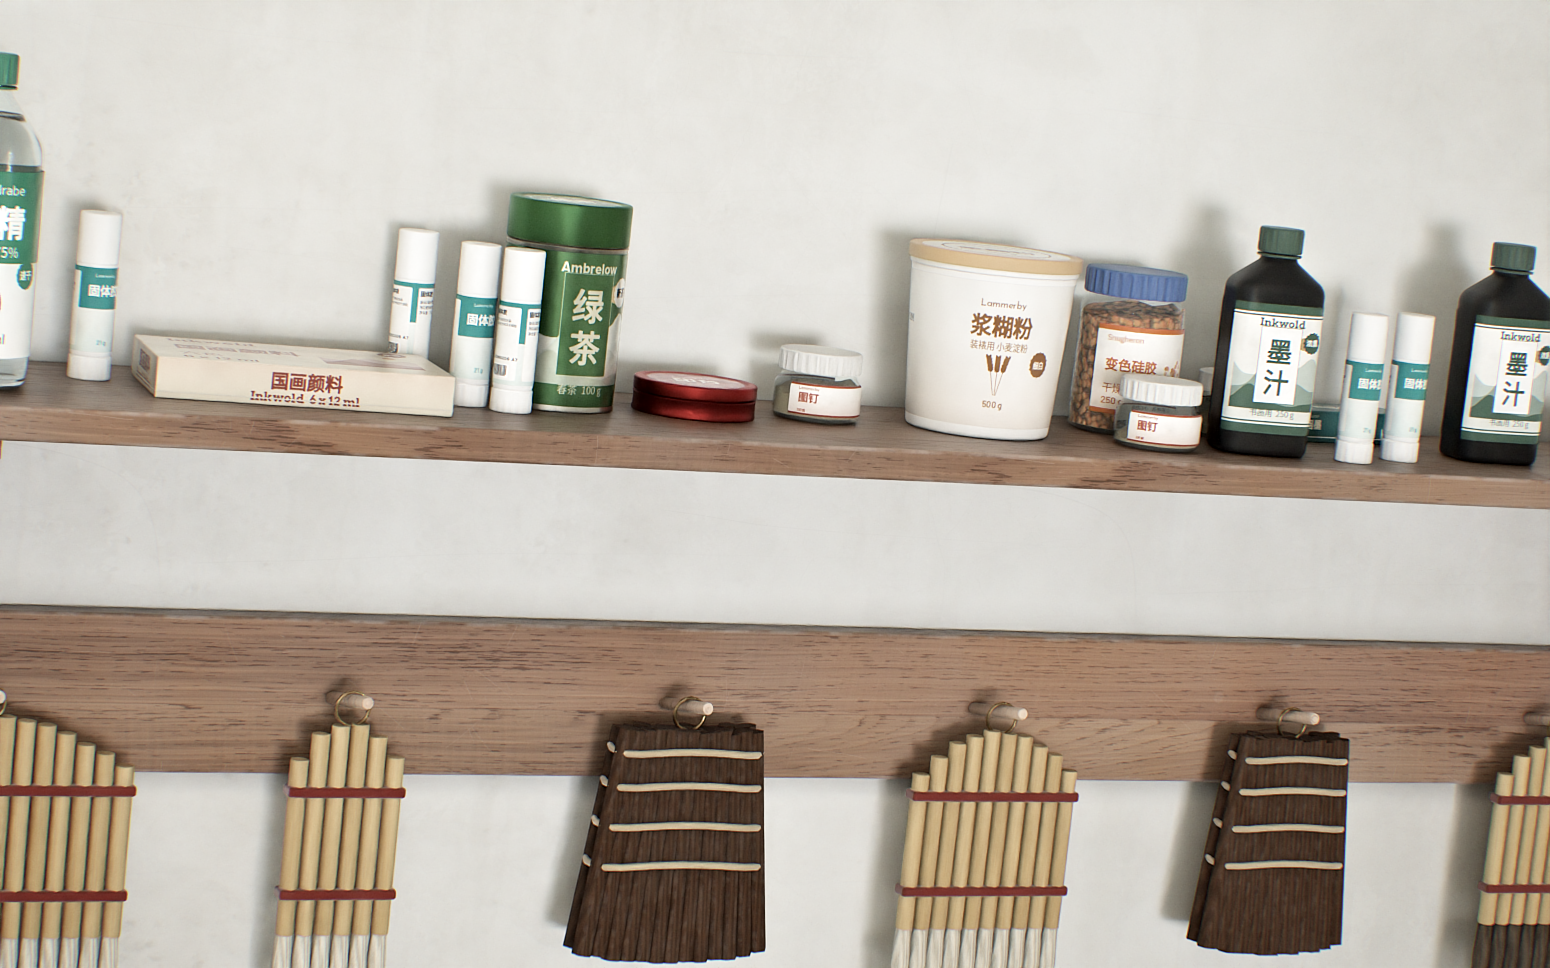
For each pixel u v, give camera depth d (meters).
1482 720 2.796
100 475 2.367
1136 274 2.532
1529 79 2.745
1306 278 2.514
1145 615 2.690
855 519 2.584
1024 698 2.636
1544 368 2.622
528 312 2.319
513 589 2.492
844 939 2.636
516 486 2.480
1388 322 2.533
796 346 2.466
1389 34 2.691
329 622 2.421
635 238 2.485
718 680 2.539
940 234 2.574
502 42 2.425
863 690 2.584
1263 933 2.682
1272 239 2.510
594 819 2.471
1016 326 2.440
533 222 2.346
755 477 2.549
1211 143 2.647
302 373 2.250
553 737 2.497
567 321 2.349
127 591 2.386
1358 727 2.753
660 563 2.531
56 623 2.349
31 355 2.336
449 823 2.501
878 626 2.605
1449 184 2.732
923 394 2.466
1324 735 2.696
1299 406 2.521
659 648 2.517
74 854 2.329
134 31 2.328
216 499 2.400
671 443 2.298
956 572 2.623
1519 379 2.613
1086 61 2.597
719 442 2.311
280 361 2.262
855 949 2.641
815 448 2.337
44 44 2.308
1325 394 2.720
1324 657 2.731
